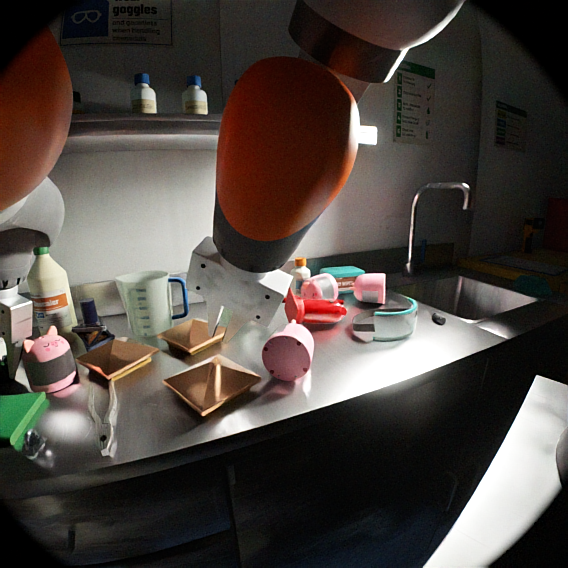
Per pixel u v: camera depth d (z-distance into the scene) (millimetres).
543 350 772
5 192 149
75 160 733
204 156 855
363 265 1149
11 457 348
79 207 766
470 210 1338
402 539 751
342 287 963
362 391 495
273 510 506
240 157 239
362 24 194
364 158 1055
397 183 1138
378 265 1178
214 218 320
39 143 142
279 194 250
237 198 267
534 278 943
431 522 793
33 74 118
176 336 642
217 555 488
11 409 423
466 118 1193
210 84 807
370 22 189
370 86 990
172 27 724
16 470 329
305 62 211
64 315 659
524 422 399
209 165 867
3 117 114
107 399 484
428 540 834
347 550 650
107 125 565
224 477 466
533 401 440
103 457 366
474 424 709
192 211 883
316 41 230
